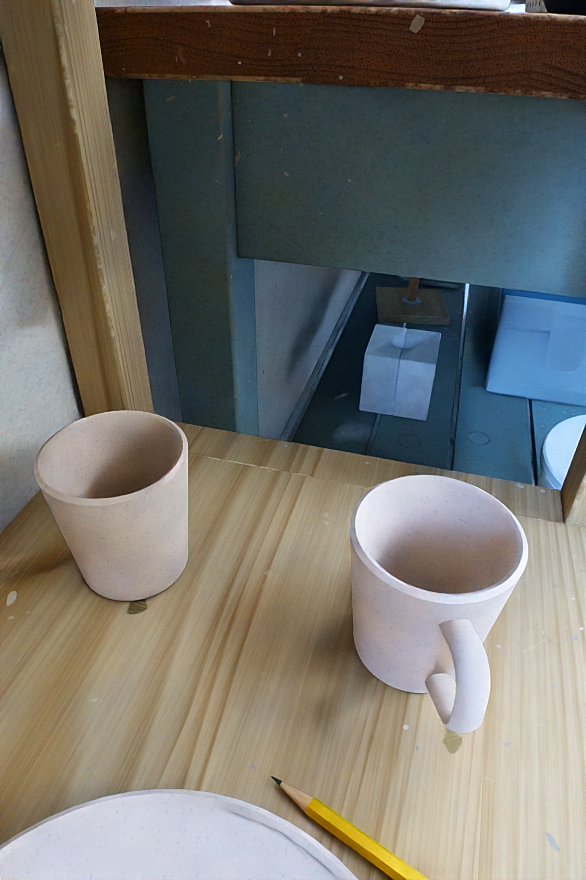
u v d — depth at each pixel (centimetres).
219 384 53.1
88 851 22.1
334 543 37.6
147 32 35.0
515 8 147.8
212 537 38.0
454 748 27.3
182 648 31.5
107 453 34.9
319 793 25.7
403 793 25.7
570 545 37.6
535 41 30.2
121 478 36.1
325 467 43.8
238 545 37.4
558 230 39.4
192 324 50.2
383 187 41.0
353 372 116.9
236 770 26.4
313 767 26.6
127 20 34.9
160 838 22.6
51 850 22.0
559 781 26.0
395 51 32.2
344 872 21.2
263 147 41.6
